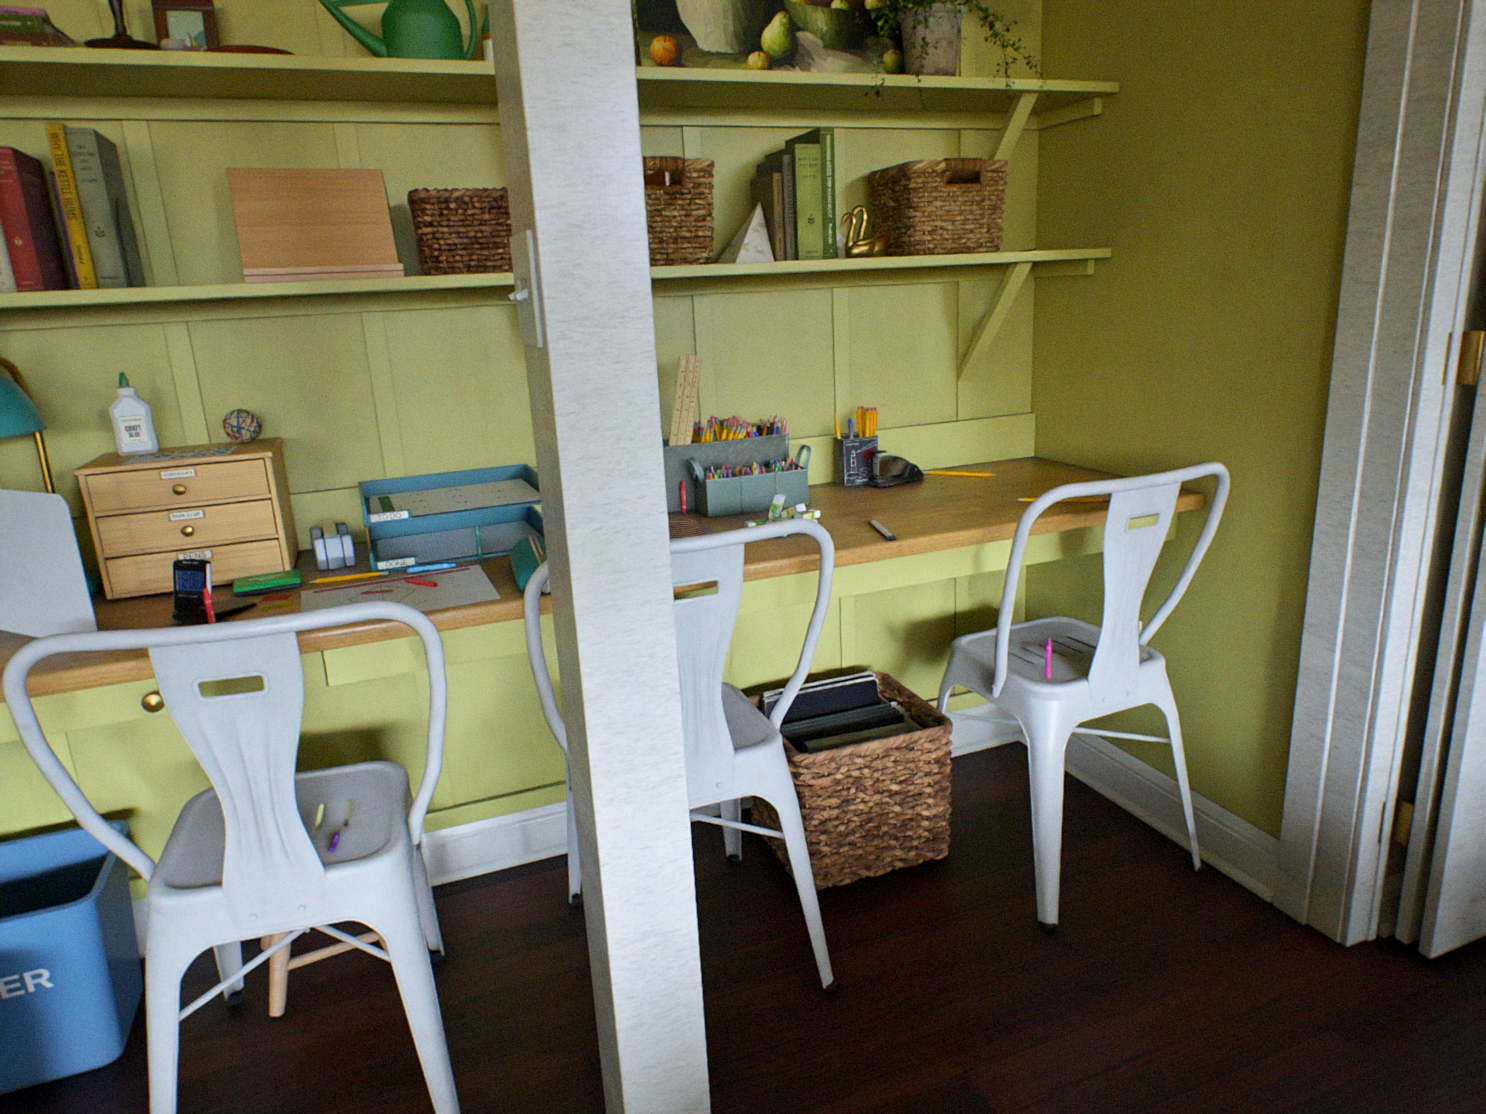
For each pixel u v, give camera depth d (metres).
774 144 1.986
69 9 1.524
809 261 1.801
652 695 1.114
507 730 2.064
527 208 0.977
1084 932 1.807
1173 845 2.065
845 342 2.140
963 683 1.993
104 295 1.414
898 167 1.917
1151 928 1.809
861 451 2.126
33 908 1.713
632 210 0.981
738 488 1.918
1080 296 2.151
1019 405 2.355
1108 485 1.641
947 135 2.123
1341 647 1.655
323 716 1.916
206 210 1.652
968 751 2.511
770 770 1.619
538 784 2.118
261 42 1.626
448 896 2.015
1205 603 1.943
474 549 1.729
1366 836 1.679
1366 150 1.484
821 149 1.831
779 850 2.070
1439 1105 1.402
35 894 1.711
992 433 2.322
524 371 1.906
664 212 1.727
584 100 0.940
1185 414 1.922
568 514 1.029
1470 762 1.584
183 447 1.670
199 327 1.687
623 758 1.118
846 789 1.923
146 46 1.397
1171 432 1.962
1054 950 1.763
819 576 1.570
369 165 1.726
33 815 1.767
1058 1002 1.637
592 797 1.119
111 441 1.678
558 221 0.957
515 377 1.903
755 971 1.748
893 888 1.967
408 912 1.383
